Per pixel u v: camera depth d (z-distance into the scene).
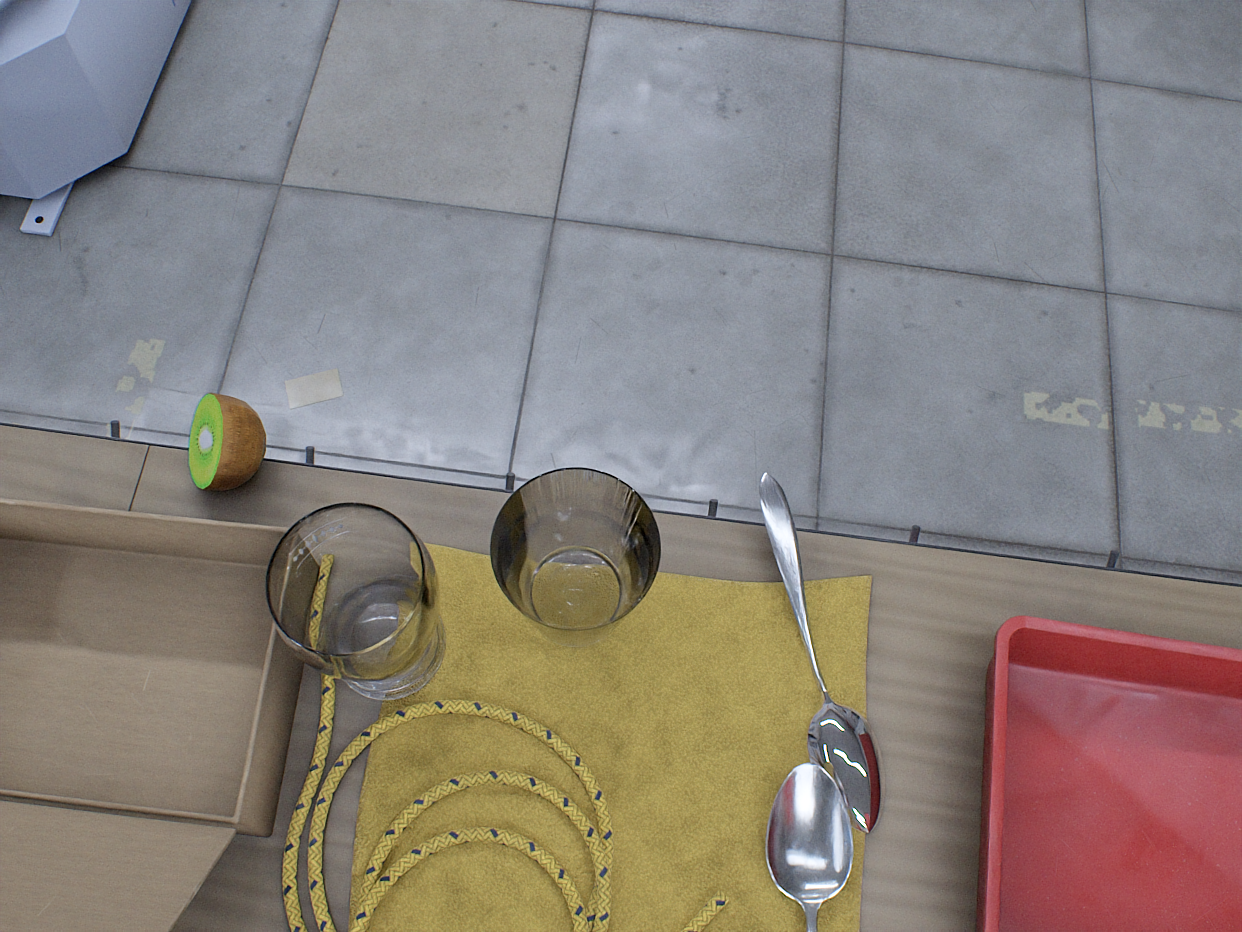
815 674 0.648
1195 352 1.809
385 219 1.826
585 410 1.710
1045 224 1.892
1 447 0.680
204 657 0.634
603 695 0.641
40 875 0.482
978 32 2.055
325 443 1.666
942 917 0.603
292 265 1.783
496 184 1.864
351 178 1.854
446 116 1.914
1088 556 1.660
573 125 1.920
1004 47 2.044
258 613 0.646
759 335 1.777
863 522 1.663
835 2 2.064
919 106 1.977
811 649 0.651
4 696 0.619
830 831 0.610
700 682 0.646
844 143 1.935
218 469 0.637
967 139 1.954
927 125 1.961
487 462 1.668
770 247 1.844
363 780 0.614
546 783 0.614
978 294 1.829
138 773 0.607
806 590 0.671
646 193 1.872
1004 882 0.609
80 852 0.503
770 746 0.634
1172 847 0.620
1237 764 0.641
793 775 0.610
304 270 1.781
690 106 1.949
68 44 1.592
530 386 1.721
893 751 0.637
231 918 0.584
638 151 1.905
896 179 1.911
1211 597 0.684
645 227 1.845
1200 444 1.744
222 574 0.654
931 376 1.765
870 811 0.616
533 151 1.894
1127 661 0.636
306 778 0.609
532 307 1.775
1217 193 1.940
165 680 0.628
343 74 1.939
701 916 0.590
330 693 0.626
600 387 1.727
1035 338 1.802
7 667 0.625
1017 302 1.827
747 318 1.788
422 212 1.835
